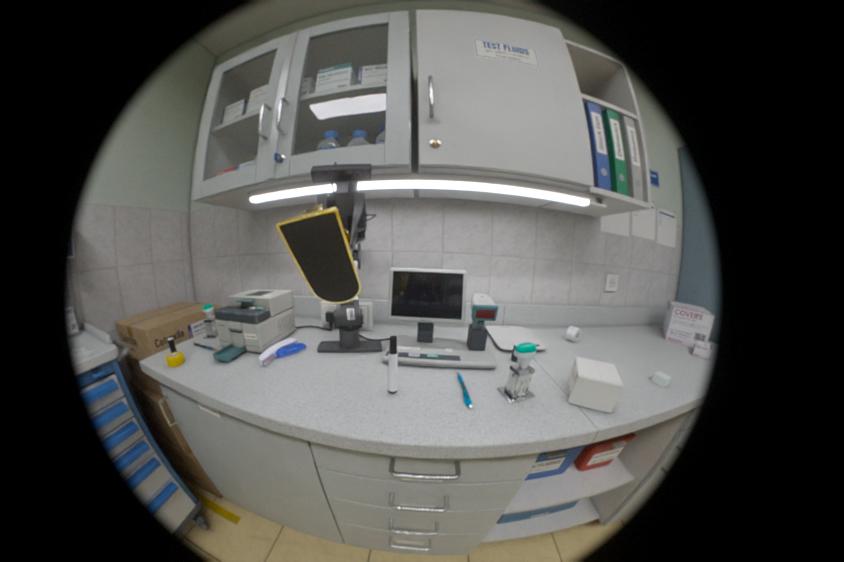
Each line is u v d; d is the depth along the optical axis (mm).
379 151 476
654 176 593
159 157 665
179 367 426
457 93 416
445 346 629
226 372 452
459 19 347
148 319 593
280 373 486
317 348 622
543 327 817
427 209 815
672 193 586
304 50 420
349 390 444
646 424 243
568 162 414
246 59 436
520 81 380
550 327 812
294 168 507
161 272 814
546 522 510
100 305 478
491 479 351
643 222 664
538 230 770
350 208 422
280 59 432
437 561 495
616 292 759
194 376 405
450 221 813
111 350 321
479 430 320
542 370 493
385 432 326
